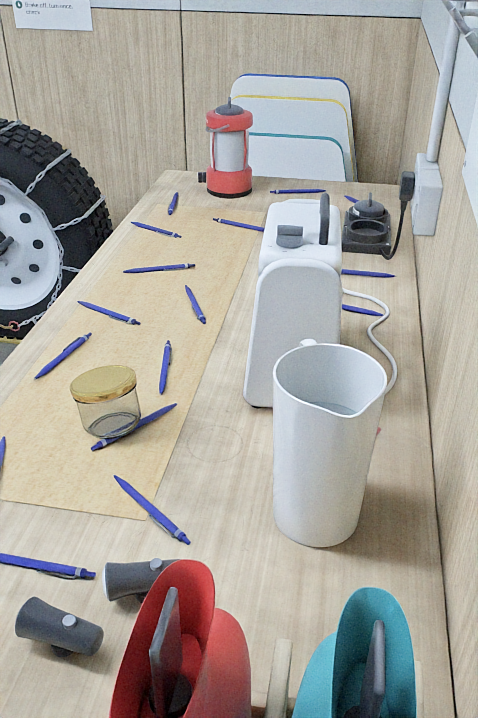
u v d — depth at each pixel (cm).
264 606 67.0
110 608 66.7
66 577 69.5
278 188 167.3
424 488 80.9
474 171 71.7
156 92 219.3
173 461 84.5
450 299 86.2
